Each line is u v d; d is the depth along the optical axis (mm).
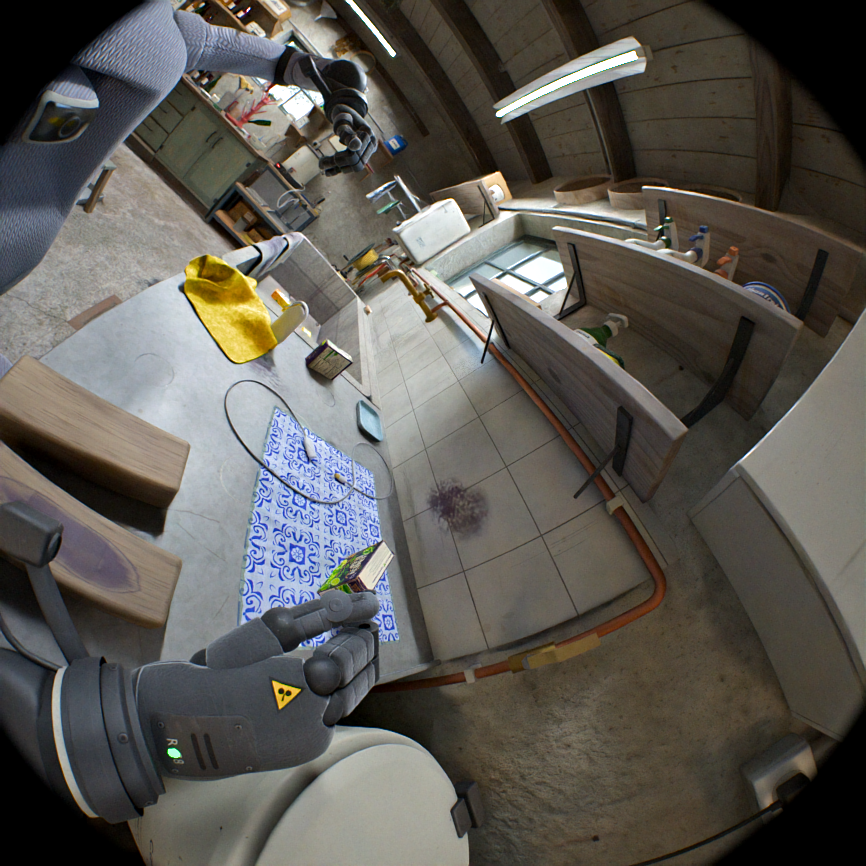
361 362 887
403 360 914
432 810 120
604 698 215
